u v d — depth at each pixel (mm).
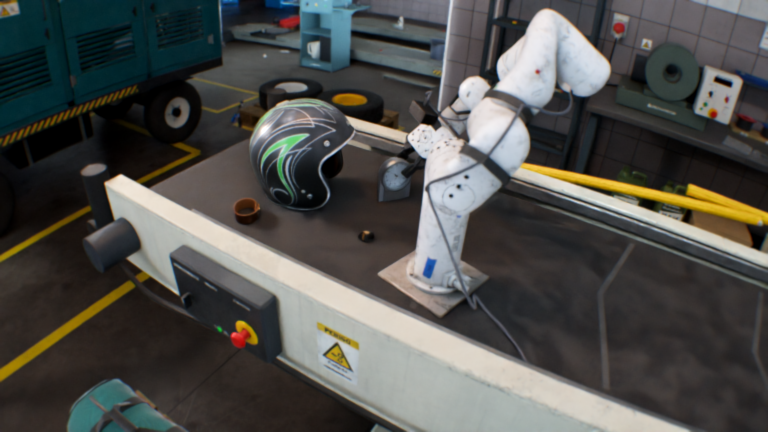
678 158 2734
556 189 1276
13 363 1677
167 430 1203
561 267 1049
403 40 7427
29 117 2338
